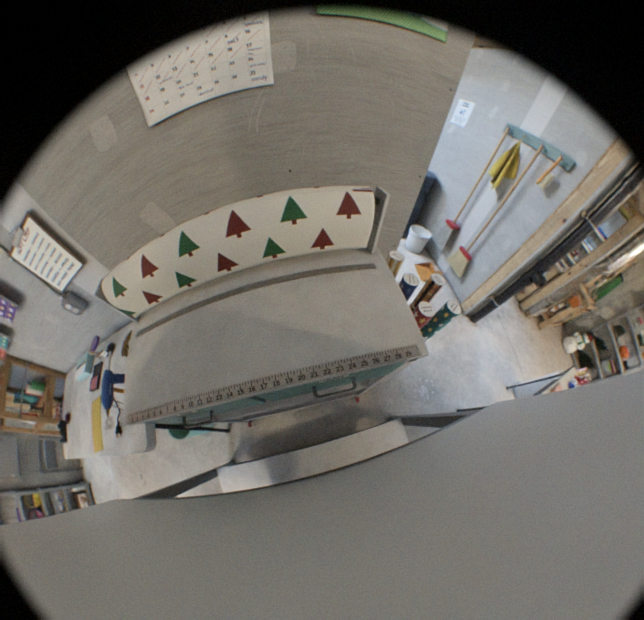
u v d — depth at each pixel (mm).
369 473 269
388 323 349
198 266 272
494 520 75
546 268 536
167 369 308
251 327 336
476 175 582
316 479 312
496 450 164
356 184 325
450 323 1381
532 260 602
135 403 285
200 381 306
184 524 170
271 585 76
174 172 141
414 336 346
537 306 1290
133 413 278
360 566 86
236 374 313
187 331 330
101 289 185
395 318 353
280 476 851
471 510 98
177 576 67
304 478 381
